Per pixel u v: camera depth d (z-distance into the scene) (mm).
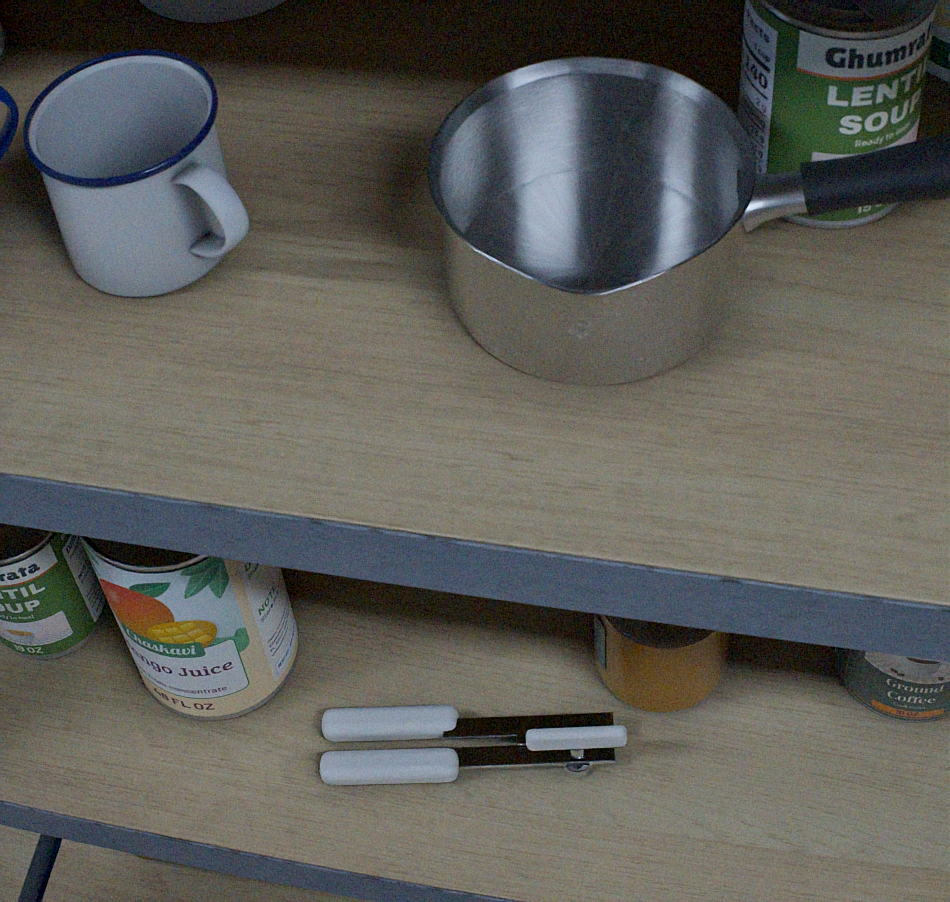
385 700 1070
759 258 763
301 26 882
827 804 1008
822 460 694
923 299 744
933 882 972
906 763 1021
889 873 978
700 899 977
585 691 1066
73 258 766
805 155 740
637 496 689
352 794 1031
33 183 822
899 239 767
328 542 701
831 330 736
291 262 777
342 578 1126
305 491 699
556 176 794
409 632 1099
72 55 881
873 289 749
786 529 675
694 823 1007
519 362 724
